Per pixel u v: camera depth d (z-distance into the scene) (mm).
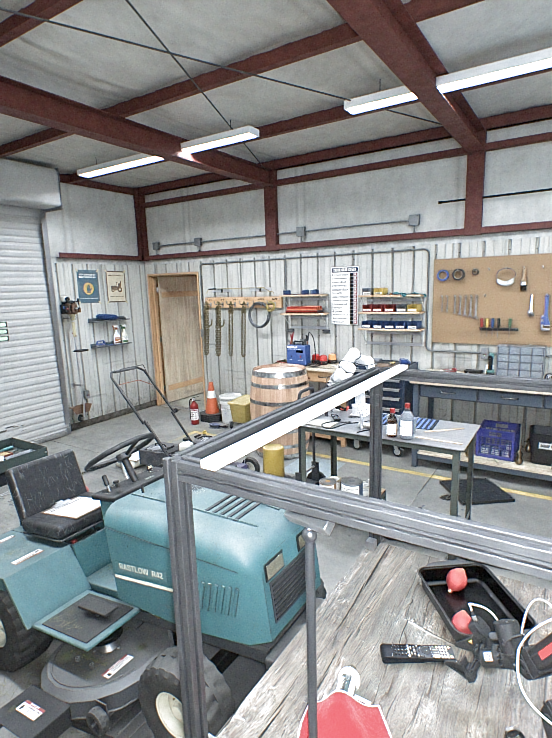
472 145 4232
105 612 1968
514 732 1163
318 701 1277
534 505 3845
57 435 6009
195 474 931
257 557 1644
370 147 4955
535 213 4324
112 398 6835
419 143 4738
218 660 1842
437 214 4773
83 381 6429
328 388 1564
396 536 705
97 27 2624
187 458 960
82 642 1874
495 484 4195
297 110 4013
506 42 2950
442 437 3150
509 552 620
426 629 1542
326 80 3400
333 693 1241
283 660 1433
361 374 1795
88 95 3536
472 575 1780
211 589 1696
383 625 1566
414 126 4485
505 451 4420
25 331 5628
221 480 895
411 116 3859
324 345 5725
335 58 3081
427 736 1180
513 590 1721
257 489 850
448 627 1520
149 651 2013
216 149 4723
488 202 4511
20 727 1724
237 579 1627
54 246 5921
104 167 5011
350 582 1796
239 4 2448
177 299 7639
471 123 4155
